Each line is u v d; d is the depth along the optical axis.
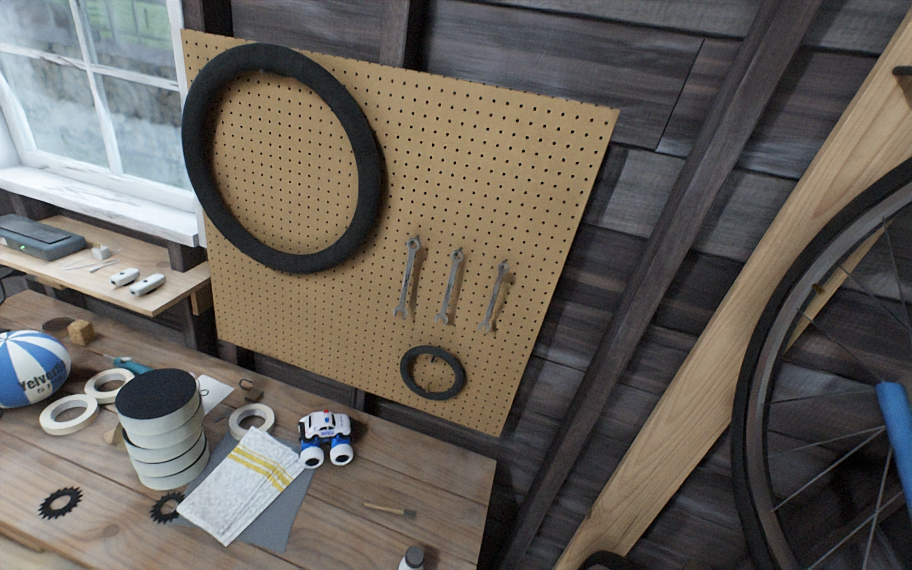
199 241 1.199
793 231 0.717
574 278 1.002
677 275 0.924
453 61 0.871
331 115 0.889
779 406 0.987
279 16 0.939
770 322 0.780
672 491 1.054
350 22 0.898
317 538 0.967
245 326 1.283
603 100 0.818
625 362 0.955
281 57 0.804
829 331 0.881
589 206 0.917
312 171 0.965
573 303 1.035
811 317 0.770
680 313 0.960
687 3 0.714
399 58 0.810
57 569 1.459
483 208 0.879
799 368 0.933
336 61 0.834
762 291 0.776
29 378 1.067
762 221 0.825
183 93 0.992
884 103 0.610
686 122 0.790
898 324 0.836
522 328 0.981
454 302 1.008
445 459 1.201
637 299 0.879
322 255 0.997
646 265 0.867
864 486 0.946
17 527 0.905
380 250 1.006
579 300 1.024
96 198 1.288
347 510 1.035
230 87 0.932
